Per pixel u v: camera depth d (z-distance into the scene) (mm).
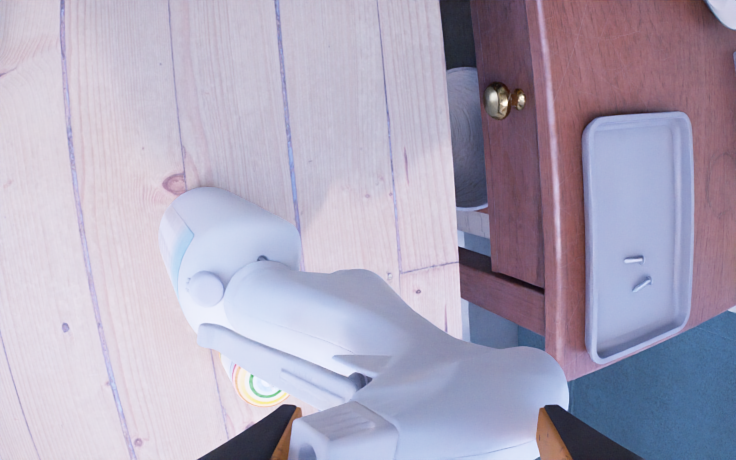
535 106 461
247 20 373
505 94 500
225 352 174
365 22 402
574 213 467
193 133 373
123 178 360
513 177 556
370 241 429
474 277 641
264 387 353
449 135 439
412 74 421
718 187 540
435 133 435
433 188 441
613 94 466
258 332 210
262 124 388
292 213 405
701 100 513
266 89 385
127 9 344
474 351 169
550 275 480
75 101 341
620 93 469
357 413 120
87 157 350
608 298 494
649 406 1115
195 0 359
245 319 213
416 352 160
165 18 354
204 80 370
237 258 245
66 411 365
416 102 425
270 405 358
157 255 376
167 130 366
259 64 381
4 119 325
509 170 560
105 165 355
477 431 124
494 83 510
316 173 407
